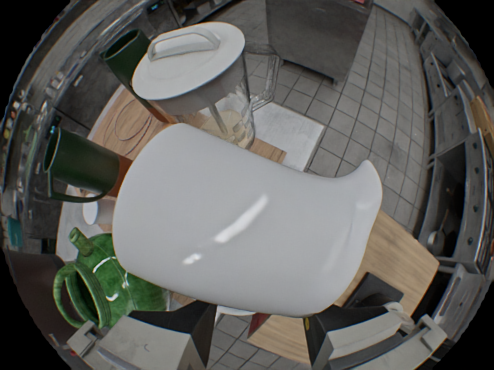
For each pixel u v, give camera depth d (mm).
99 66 910
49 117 656
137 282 187
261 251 67
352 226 78
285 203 76
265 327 294
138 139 419
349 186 90
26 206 565
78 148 201
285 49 1215
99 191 283
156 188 64
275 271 68
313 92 1387
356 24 658
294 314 79
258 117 394
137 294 177
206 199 68
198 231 65
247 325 1092
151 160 68
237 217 68
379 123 1282
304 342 277
